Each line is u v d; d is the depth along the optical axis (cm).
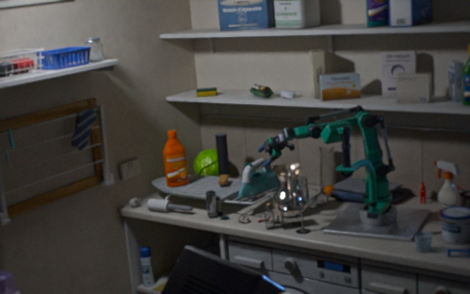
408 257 251.5
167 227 359.5
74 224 313.2
